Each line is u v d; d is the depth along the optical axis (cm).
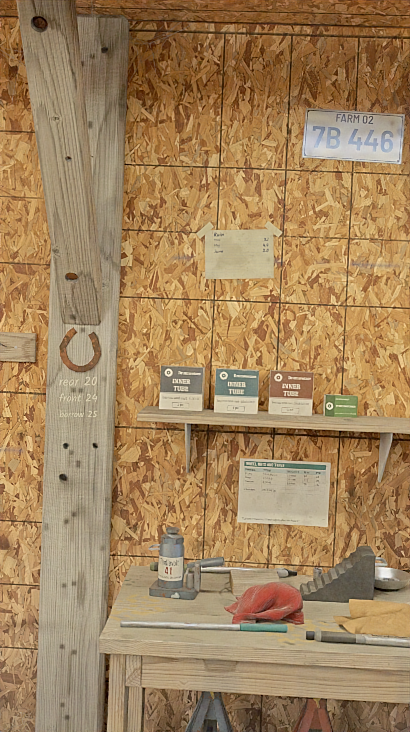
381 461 287.4
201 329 294.3
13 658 302.7
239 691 231.8
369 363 292.2
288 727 299.2
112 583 299.8
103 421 291.2
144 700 286.5
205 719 264.7
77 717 296.3
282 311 292.7
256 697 299.3
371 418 285.6
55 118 240.0
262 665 231.1
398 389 292.1
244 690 231.7
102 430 291.4
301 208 290.9
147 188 293.0
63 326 290.4
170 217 293.1
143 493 297.9
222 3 271.8
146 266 294.2
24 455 299.2
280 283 292.3
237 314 293.5
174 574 265.7
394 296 290.8
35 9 220.2
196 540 297.7
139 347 295.6
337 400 285.1
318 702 258.4
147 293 294.6
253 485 295.5
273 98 289.6
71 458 292.3
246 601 249.8
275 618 244.1
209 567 290.8
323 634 233.2
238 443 295.5
